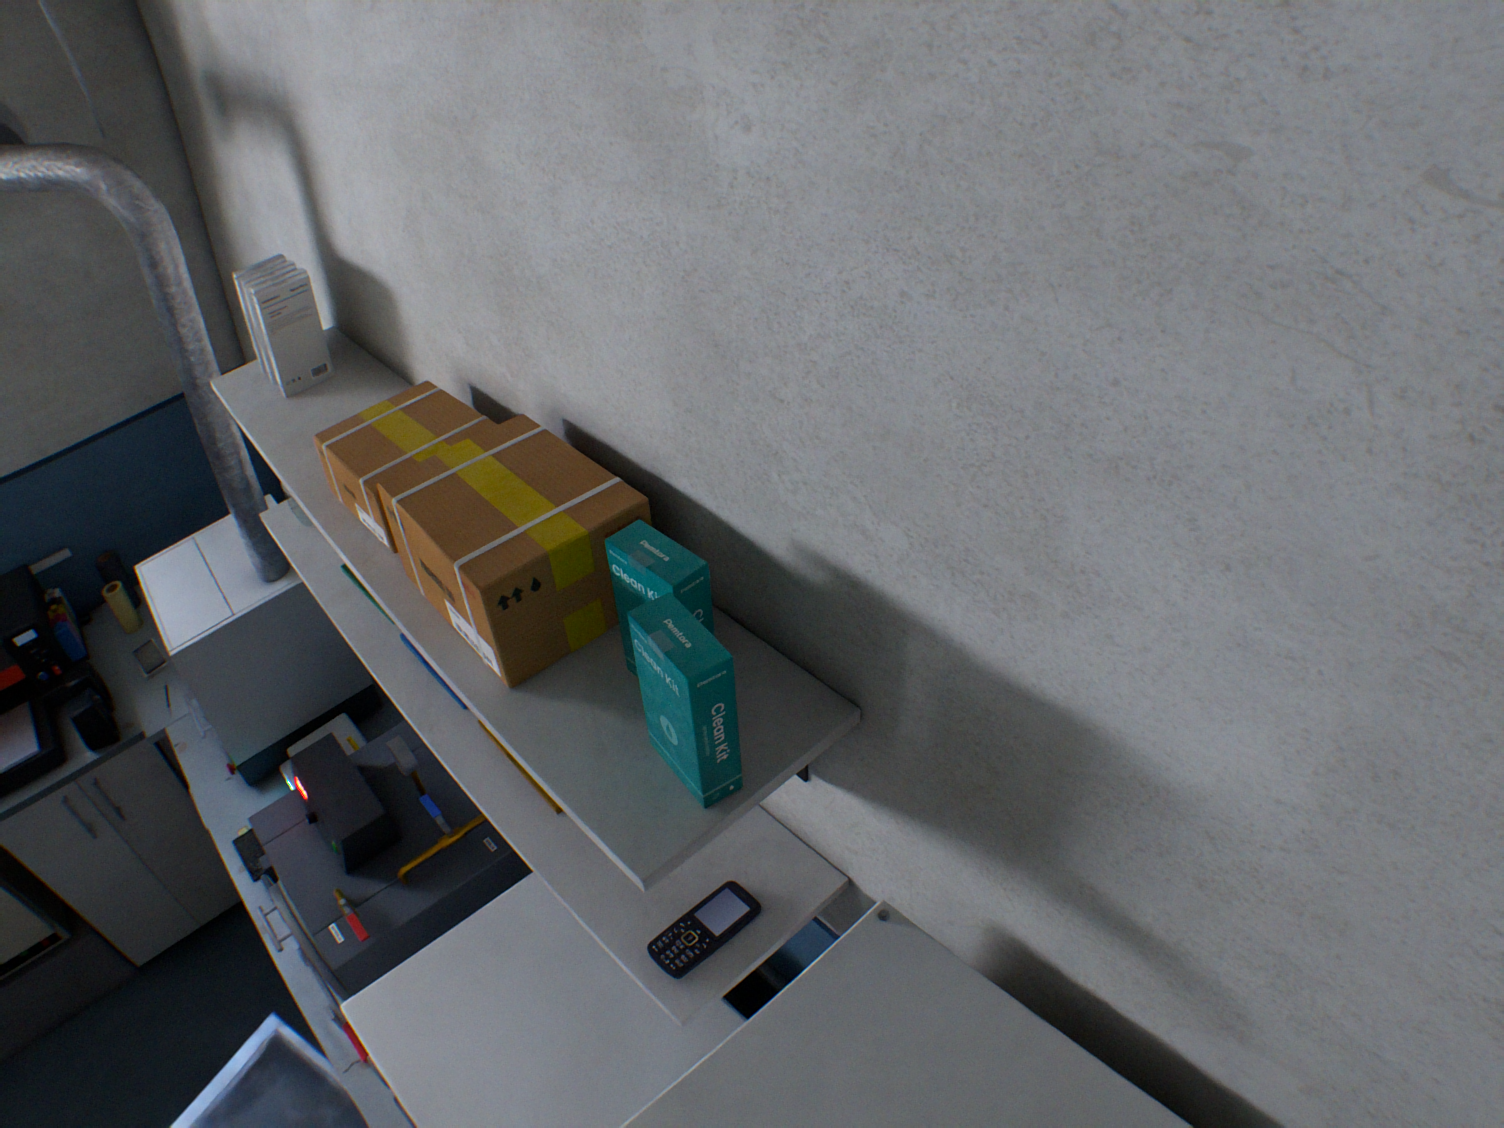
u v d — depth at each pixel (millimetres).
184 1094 2110
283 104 1303
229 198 1873
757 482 794
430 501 886
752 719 830
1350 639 444
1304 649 470
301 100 1230
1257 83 351
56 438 2166
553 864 1040
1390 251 343
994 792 748
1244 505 463
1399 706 434
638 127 685
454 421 1087
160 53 1882
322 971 1368
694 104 628
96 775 2015
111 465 2326
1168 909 649
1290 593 463
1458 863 439
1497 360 327
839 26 504
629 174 723
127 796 2108
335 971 1271
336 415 1298
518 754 799
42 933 2073
